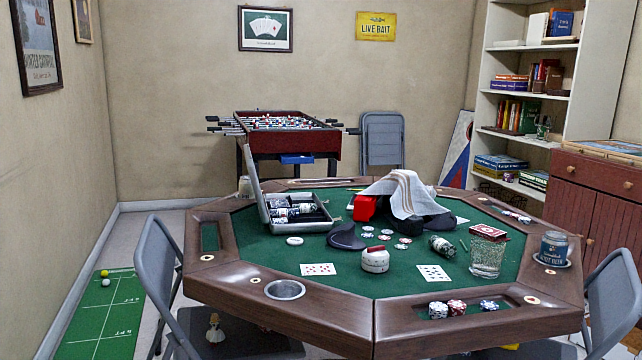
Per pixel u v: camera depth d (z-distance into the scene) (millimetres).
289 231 1345
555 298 1004
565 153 2561
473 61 4170
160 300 1097
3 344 1505
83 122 2703
